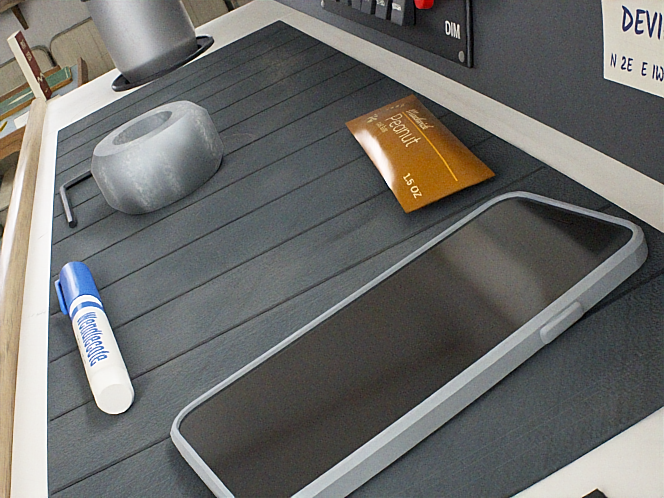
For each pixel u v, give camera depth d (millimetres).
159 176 484
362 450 240
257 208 441
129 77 839
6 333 414
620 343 250
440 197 358
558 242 292
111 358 335
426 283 303
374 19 599
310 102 555
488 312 274
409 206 362
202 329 357
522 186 355
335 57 623
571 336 262
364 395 263
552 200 314
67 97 928
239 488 247
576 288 264
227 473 255
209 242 429
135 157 480
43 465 319
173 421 308
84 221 534
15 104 2266
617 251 271
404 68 550
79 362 375
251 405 281
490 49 443
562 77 378
